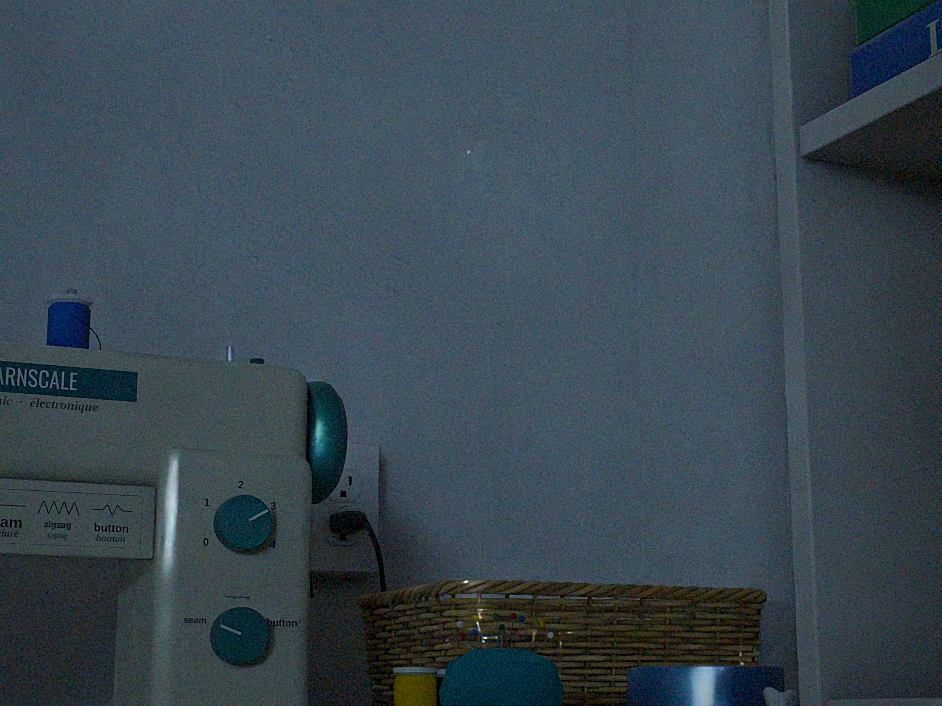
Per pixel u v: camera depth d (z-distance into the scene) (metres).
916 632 0.880
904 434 0.903
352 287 1.527
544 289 1.614
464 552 1.522
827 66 0.932
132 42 1.483
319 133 1.544
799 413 0.883
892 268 0.923
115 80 1.469
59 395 0.997
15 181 1.413
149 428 1.017
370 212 1.550
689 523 1.534
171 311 1.449
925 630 0.883
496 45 1.646
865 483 0.886
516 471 1.561
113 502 0.998
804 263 0.898
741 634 1.295
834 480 0.877
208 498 1.013
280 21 1.550
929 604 0.888
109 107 1.462
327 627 1.452
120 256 1.439
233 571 1.011
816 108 0.923
